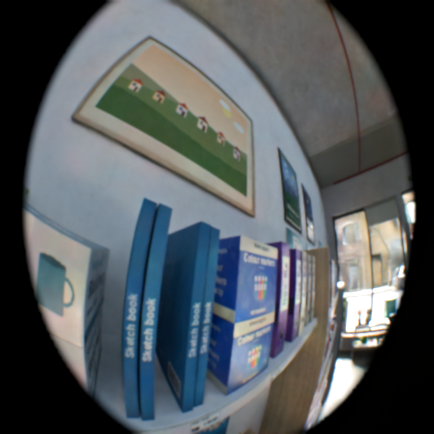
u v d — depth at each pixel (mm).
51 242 73
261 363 247
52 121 186
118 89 371
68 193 238
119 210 349
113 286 293
